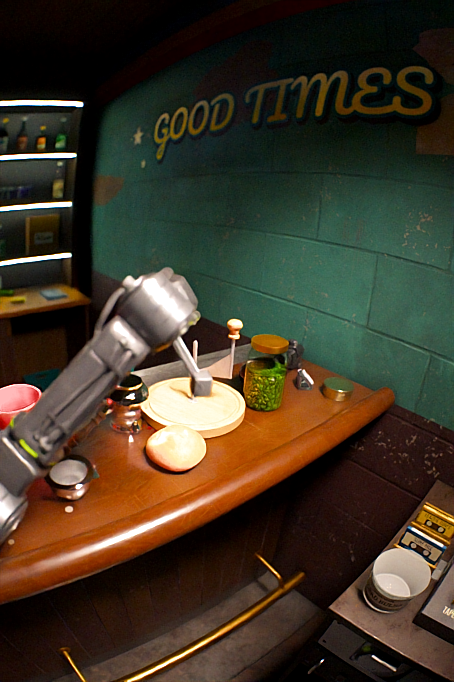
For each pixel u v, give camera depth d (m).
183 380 0.850
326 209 0.951
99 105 2.014
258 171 1.107
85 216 2.376
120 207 1.907
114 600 0.807
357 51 0.710
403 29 0.578
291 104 0.938
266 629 1.144
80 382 0.325
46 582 0.327
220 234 1.309
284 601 1.289
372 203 0.839
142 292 0.337
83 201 2.382
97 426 0.672
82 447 0.603
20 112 1.785
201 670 0.933
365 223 0.870
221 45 1.077
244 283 1.263
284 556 1.365
